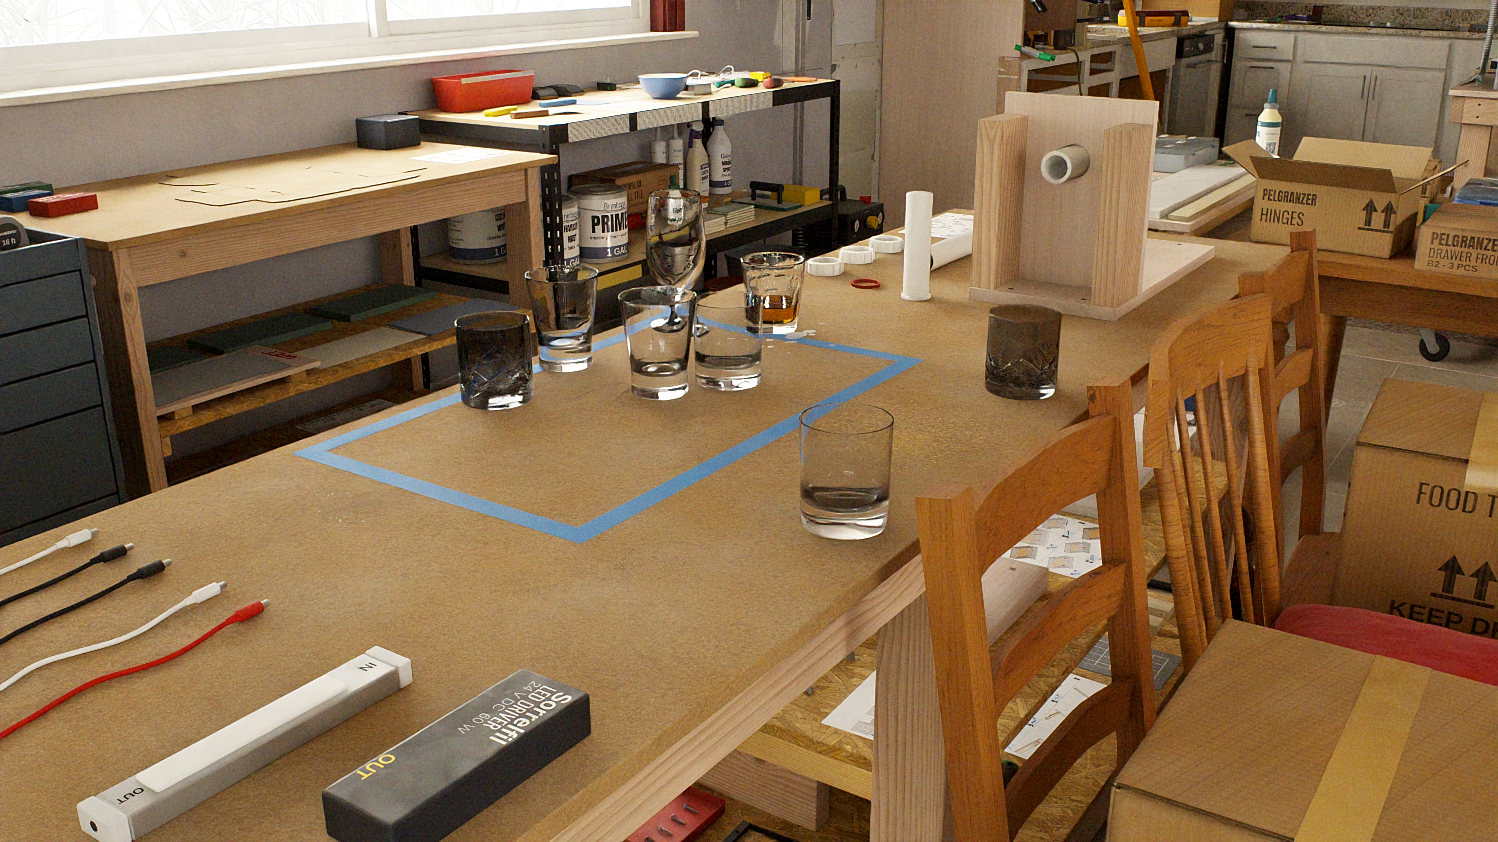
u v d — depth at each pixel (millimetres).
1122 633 1357
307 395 3578
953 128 5742
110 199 2739
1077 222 1906
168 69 3117
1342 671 1185
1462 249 2502
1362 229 2660
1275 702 1138
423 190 2999
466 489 1260
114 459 2303
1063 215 1915
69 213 2588
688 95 4039
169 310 3182
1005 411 1470
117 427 2553
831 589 1064
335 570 1096
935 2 5623
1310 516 2123
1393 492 1736
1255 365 1678
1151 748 1074
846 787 1542
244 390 2769
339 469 1309
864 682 1667
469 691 918
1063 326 1798
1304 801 1003
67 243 2158
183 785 782
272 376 2768
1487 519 1684
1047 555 2013
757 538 1156
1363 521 1767
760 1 4992
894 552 1129
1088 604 1304
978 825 1096
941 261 2101
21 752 843
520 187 3258
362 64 3436
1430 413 1845
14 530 2173
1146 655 1370
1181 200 2923
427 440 1385
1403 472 1722
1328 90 7647
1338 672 1184
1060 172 1877
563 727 839
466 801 773
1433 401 1895
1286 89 7770
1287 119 7833
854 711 1603
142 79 3027
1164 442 1390
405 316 3321
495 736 808
